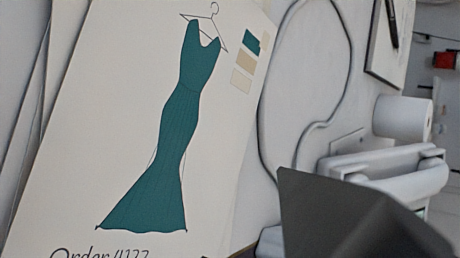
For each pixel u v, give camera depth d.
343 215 0.052
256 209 0.326
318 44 0.388
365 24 0.514
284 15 0.319
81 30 0.159
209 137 0.247
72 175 0.166
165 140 0.213
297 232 0.061
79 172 0.169
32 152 0.153
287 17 0.317
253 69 0.279
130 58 0.184
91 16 0.162
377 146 0.676
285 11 0.320
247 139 0.284
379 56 0.562
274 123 0.331
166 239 0.225
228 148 0.266
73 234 0.171
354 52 0.476
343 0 0.431
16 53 0.145
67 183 0.165
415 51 3.096
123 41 0.179
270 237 0.335
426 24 3.053
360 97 0.543
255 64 0.280
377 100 0.621
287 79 0.341
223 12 0.240
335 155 0.476
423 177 0.480
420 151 0.531
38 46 0.152
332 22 0.412
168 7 0.200
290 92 0.349
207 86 0.238
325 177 0.067
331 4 0.403
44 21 0.152
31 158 0.153
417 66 3.096
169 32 0.204
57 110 0.155
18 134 0.148
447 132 3.038
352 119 0.525
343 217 0.052
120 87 0.182
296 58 0.350
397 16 0.622
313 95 0.396
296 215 0.067
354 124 0.536
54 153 0.157
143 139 0.199
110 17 0.171
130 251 0.201
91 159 0.173
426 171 0.490
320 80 0.407
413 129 0.595
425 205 0.574
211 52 0.236
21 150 0.150
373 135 0.639
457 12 2.963
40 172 0.153
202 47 0.228
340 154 0.492
